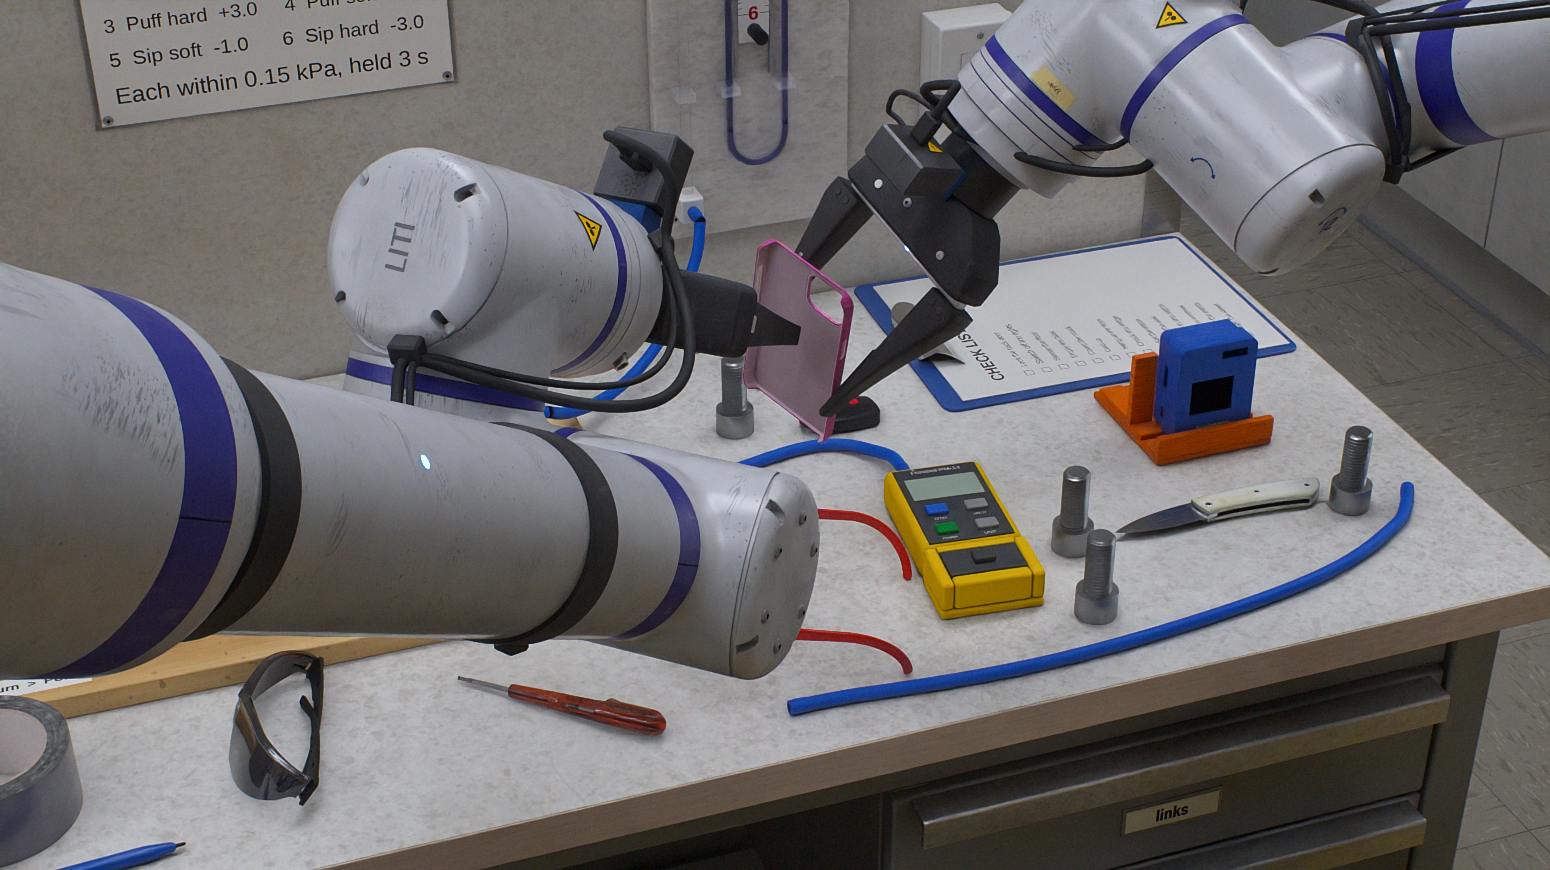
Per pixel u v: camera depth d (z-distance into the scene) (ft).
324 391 2.429
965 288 4.555
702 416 5.916
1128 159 6.649
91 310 1.946
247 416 2.088
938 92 6.155
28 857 4.469
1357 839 5.489
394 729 4.809
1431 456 5.720
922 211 4.603
